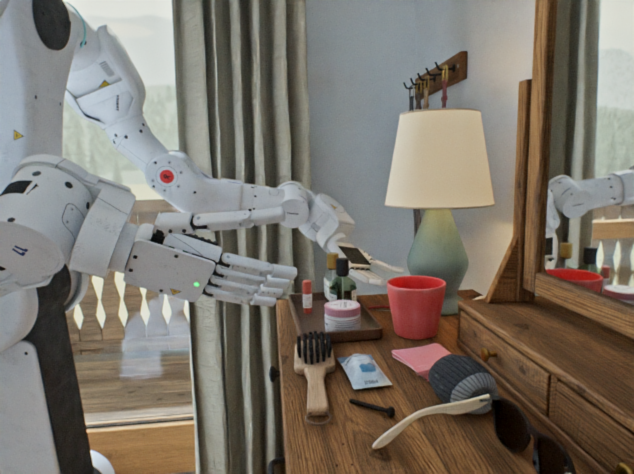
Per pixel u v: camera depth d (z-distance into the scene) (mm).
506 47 1001
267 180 1462
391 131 1635
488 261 1121
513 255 757
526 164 732
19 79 676
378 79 1603
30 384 749
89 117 986
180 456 1787
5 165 692
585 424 471
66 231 436
